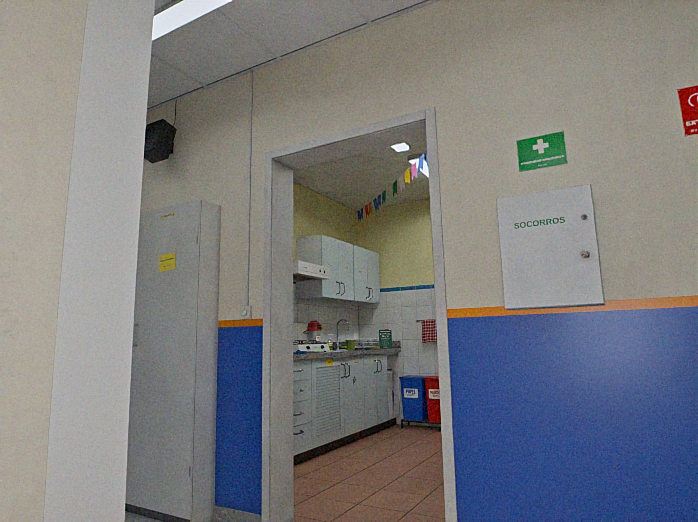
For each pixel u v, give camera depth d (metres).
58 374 1.045
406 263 5.859
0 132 0.989
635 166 1.843
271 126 2.845
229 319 2.791
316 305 5.254
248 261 2.768
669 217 1.761
